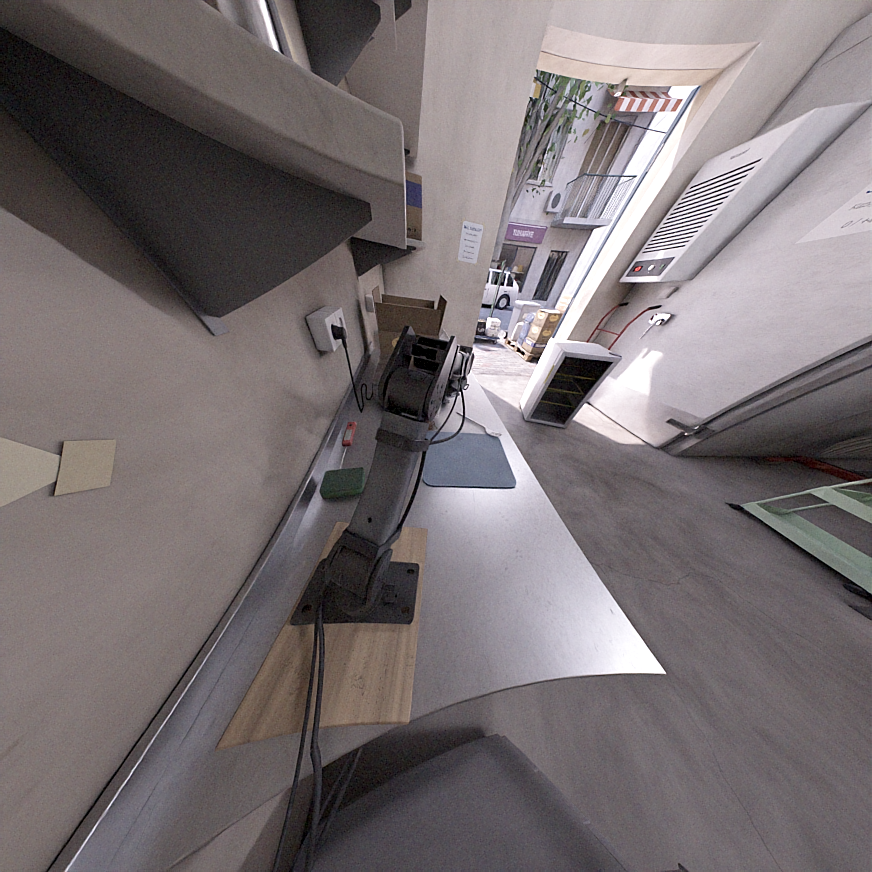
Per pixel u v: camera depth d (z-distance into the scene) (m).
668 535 1.412
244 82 0.128
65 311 0.185
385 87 1.118
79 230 0.198
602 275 2.322
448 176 1.689
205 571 0.267
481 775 0.580
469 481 0.545
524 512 0.496
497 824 0.458
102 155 0.202
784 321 1.631
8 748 0.191
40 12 0.133
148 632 0.233
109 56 0.140
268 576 0.345
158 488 0.220
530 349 3.895
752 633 1.130
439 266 2.006
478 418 0.796
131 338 0.208
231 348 0.288
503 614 0.350
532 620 0.351
